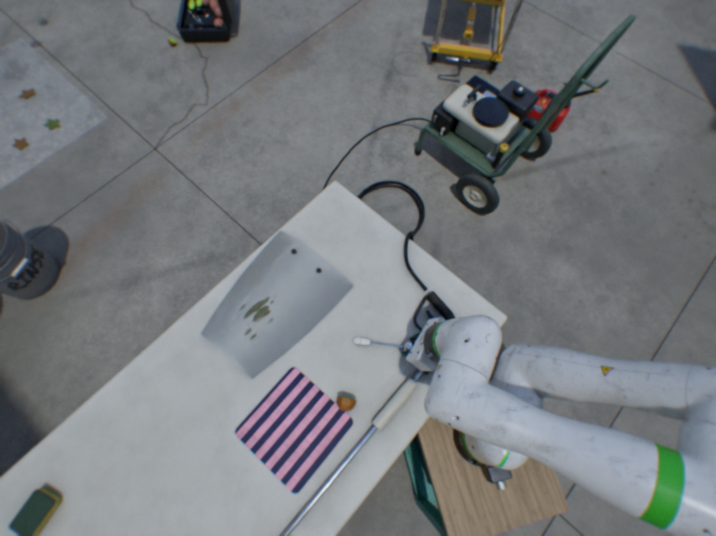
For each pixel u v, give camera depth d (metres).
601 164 2.335
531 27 2.763
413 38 2.705
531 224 2.177
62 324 1.930
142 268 2.046
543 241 2.139
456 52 2.484
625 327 1.967
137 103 2.456
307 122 2.420
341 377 1.137
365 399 1.116
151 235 2.118
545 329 1.957
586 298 2.020
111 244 2.094
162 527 0.994
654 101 2.524
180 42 2.658
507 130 1.880
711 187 2.285
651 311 2.000
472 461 1.099
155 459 1.051
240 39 2.677
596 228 2.173
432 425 1.144
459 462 1.109
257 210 2.184
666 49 2.701
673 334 1.957
